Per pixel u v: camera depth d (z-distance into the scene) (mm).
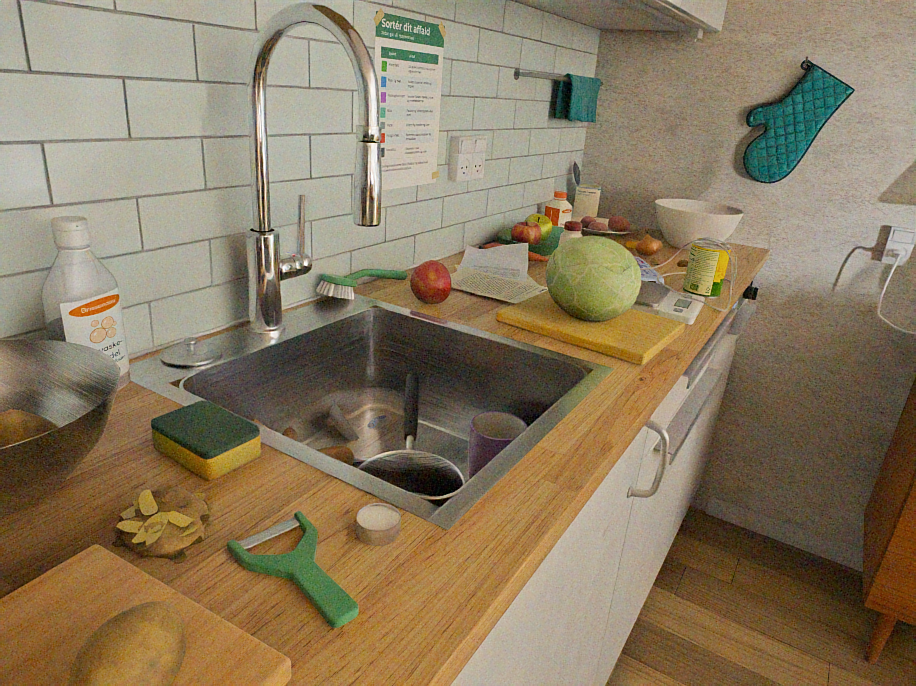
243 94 873
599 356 956
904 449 1538
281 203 982
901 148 1573
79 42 680
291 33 915
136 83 744
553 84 1686
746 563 1895
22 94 648
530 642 708
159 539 499
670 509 1543
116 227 767
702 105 1780
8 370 630
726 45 1708
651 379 892
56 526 524
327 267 1110
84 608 426
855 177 1639
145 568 488
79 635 406
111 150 739
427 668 424
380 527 532
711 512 2097
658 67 1812
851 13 1550
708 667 1534
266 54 795
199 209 860
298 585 479
